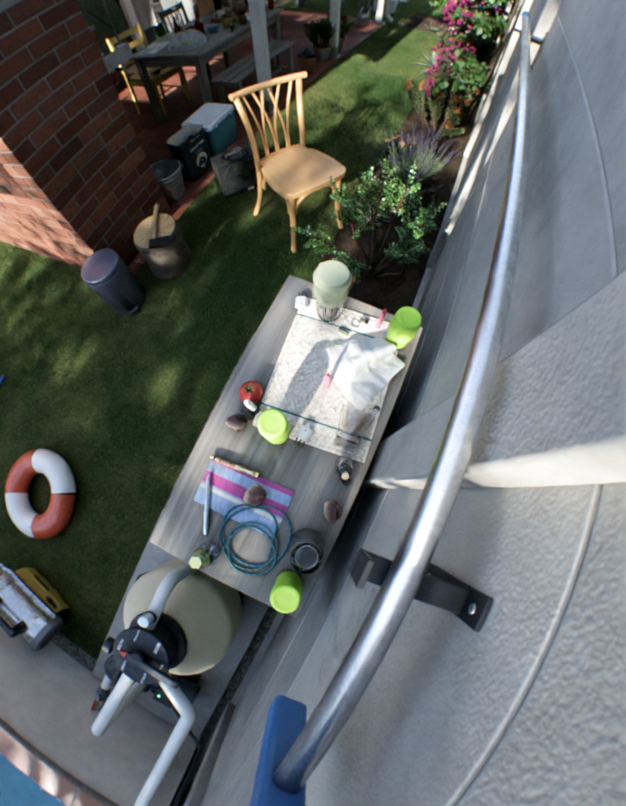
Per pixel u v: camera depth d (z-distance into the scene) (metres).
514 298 0.434
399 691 0.260
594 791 0.061
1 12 0.523
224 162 1.904
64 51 0.842
